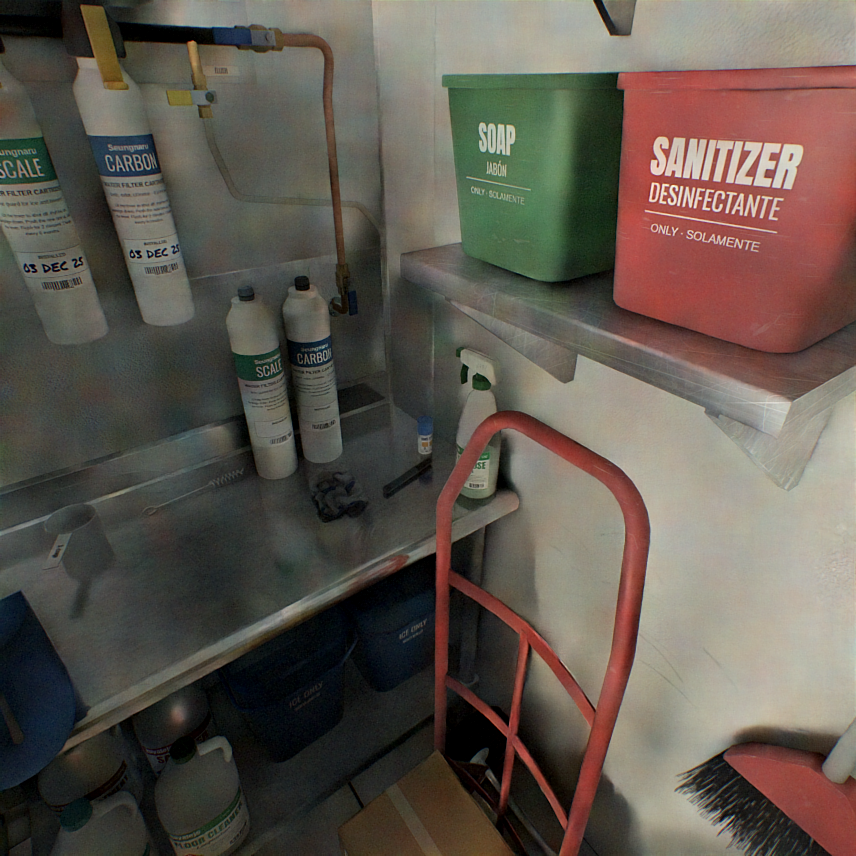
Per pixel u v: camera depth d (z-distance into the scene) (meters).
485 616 1.438
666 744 1.033
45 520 1.058
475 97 0.574
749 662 0.828
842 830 0.705
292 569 0.949
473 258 0.679
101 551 0.990
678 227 0.451
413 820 1.076
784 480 0.646
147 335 1.052
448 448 1.258
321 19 1.001
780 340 0.431
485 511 1.083
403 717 1.394
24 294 0.919
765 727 0.844
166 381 1.110
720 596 0.831
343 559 0.968
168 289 0.929
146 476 1.144
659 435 0.826
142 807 1.235
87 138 0.881
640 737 1.087
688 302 0.470
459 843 1.045
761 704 0.836
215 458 1.216
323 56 1.028
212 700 1.436
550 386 0.977
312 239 1.162
